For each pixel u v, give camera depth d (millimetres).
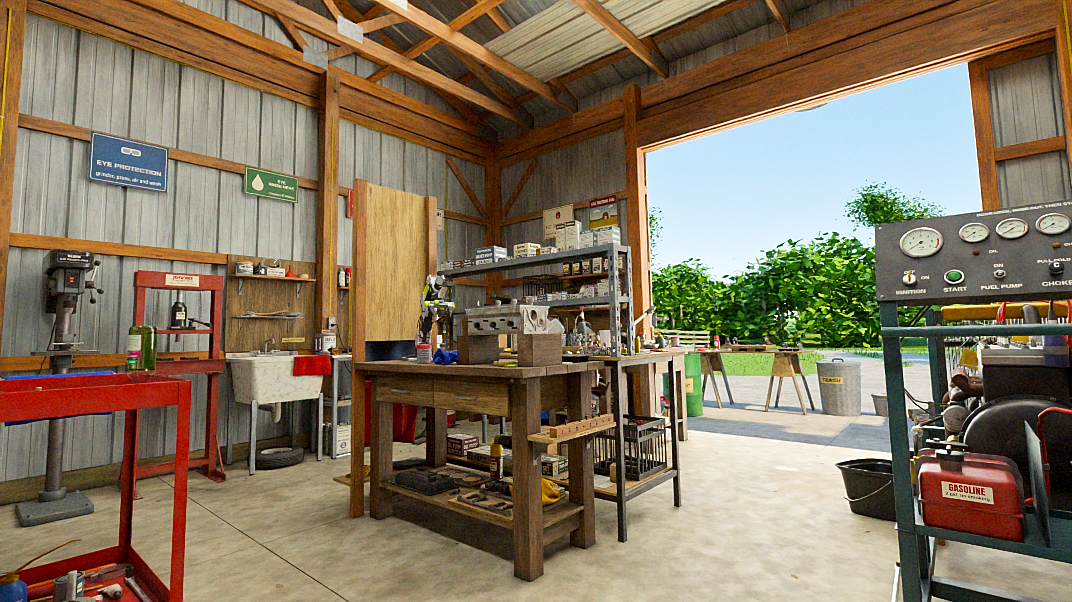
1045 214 1263
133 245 3661
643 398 4112
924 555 1561
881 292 1413
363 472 2798
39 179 3334
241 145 4310
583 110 5720
